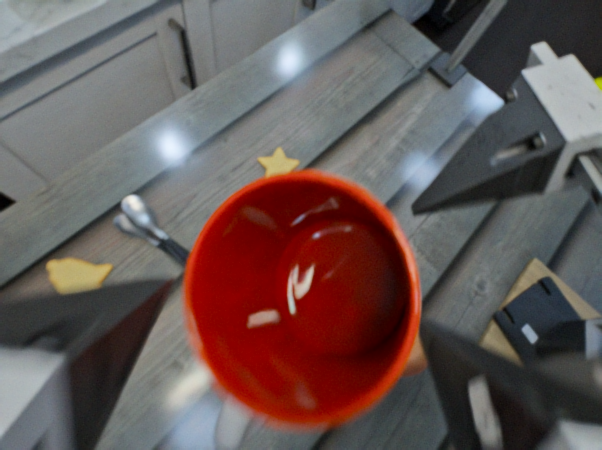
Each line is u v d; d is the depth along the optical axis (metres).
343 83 0.631
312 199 0.147
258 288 0.176
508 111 0.151
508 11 2.120
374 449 0.438
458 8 1.764
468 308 0.527
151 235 0.476
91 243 0.458
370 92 0.636
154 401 0.411
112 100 0.633
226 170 0.530
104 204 0.478
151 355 0.427
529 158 0.139
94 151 0.688
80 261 0.443
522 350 0.496
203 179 0.518
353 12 0.699
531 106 0.146
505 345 0.504
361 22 0.693
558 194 0.638
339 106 0.612
